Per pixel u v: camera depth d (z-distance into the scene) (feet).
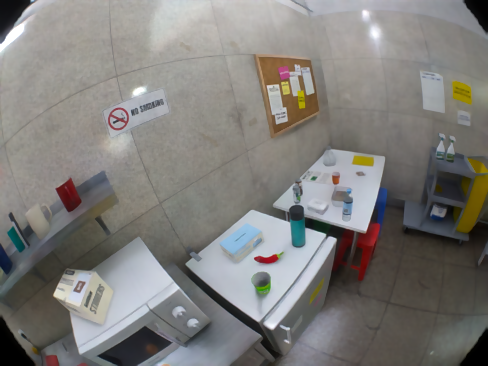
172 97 2.494
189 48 2.445
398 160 5.607
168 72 2.331
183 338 1.500
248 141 3.826
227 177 3.588
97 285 1.173
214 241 3.405
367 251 3.866
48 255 1.288
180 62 2.418
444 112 3.343
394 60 3.935
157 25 1.915
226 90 3.183
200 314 1.647
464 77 1.929
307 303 2.536
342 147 7.192
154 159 2.499
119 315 1.104
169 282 1.477
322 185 4.956
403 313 2.716
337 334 3.132
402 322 2.502
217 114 3.157
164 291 1.391
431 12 1.465
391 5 2.580
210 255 3.101
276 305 2.095
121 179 2.171
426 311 2.273
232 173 3.663
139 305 1.234
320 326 3.514
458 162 3.152
